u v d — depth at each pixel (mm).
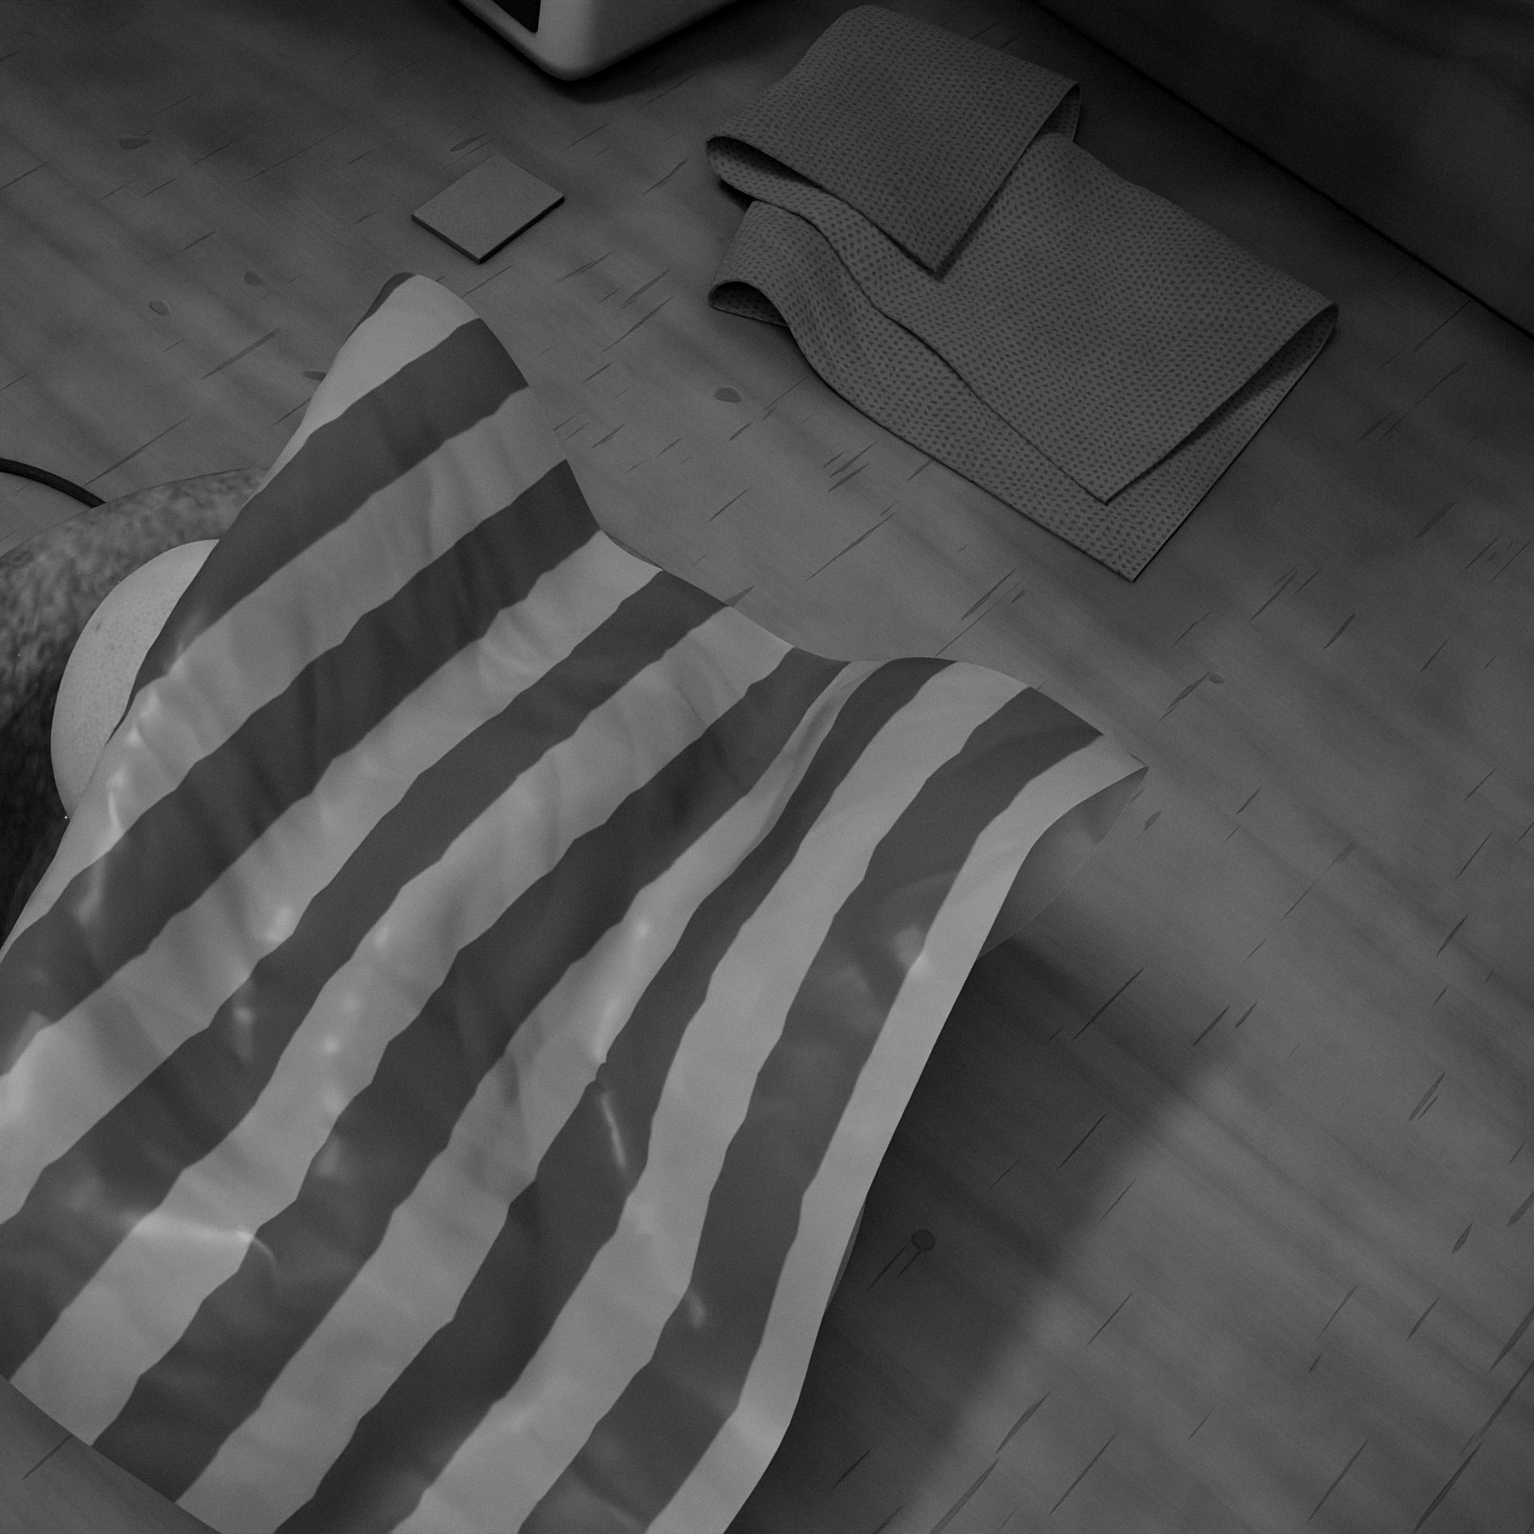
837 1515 430
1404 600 572
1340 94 626
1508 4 578
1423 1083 498
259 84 615
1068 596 558
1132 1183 475
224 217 586
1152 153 650
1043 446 579
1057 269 613
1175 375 596
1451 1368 463
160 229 581
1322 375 611
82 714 416
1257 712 547
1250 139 654
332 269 582
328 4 636
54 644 446
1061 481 576
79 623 449
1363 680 557
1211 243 616
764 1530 426
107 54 613
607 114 627
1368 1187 483
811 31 658
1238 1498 442
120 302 566
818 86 617
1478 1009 510
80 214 580
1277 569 572
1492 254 623
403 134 612
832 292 590
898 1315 453
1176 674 549
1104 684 545
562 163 614
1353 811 535
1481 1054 504
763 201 602
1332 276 633
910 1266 459
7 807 444
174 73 612
